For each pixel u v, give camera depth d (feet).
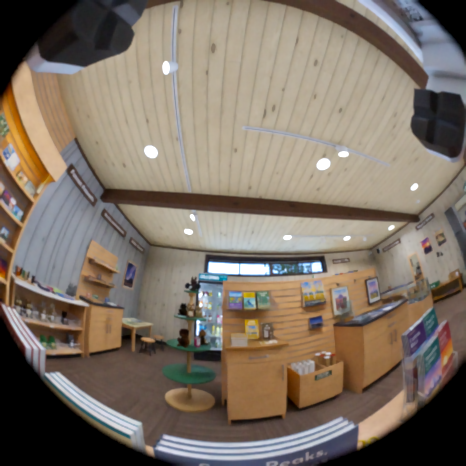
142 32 1.696
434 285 5.414
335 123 4.286
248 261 14.055
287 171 6.190
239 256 13.757
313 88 3.434
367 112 3.697
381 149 4.809
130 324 6.105
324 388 2.140
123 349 4.687
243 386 2.234
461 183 4.101
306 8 1.365
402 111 3.187
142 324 7.134
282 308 4.852
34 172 1.620
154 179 6.387
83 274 4.461
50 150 1.760
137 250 10.573
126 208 8.243
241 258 13.704
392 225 10.817
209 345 3.932
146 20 1.410
